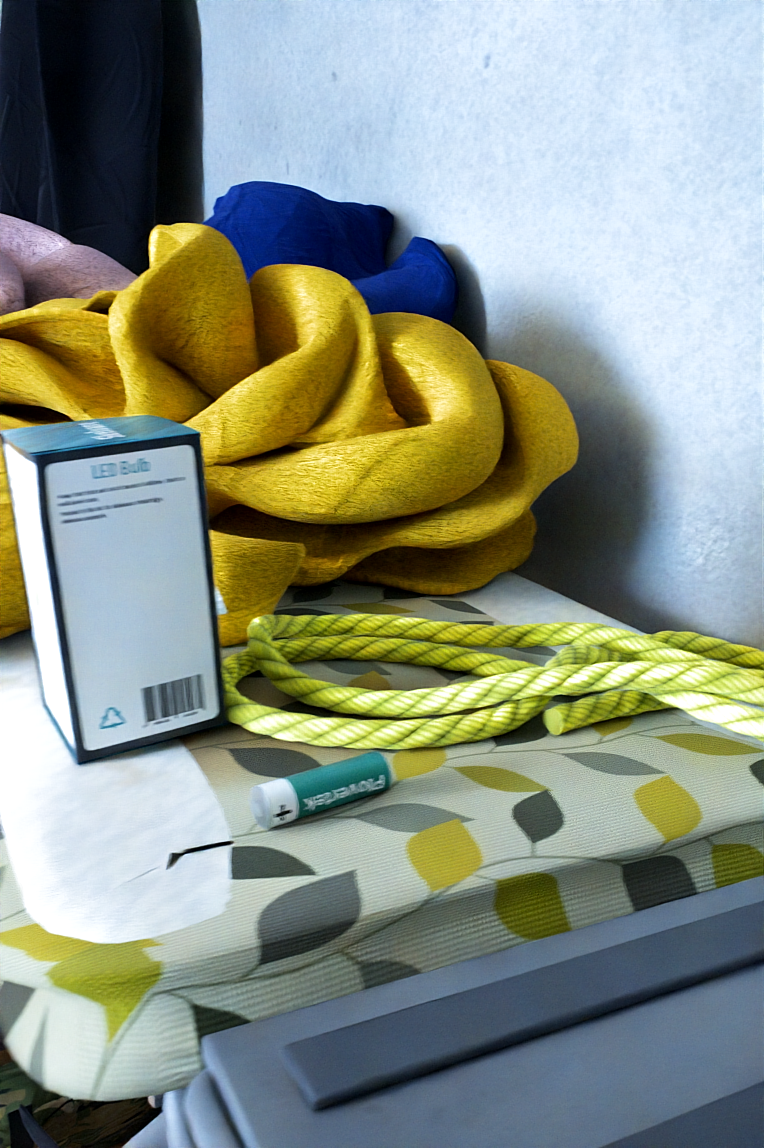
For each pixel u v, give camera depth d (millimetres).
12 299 697
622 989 292
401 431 550
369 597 604
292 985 299
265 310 629
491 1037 272
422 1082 261
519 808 367
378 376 588
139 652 391
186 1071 286
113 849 335
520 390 604
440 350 591
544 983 294
